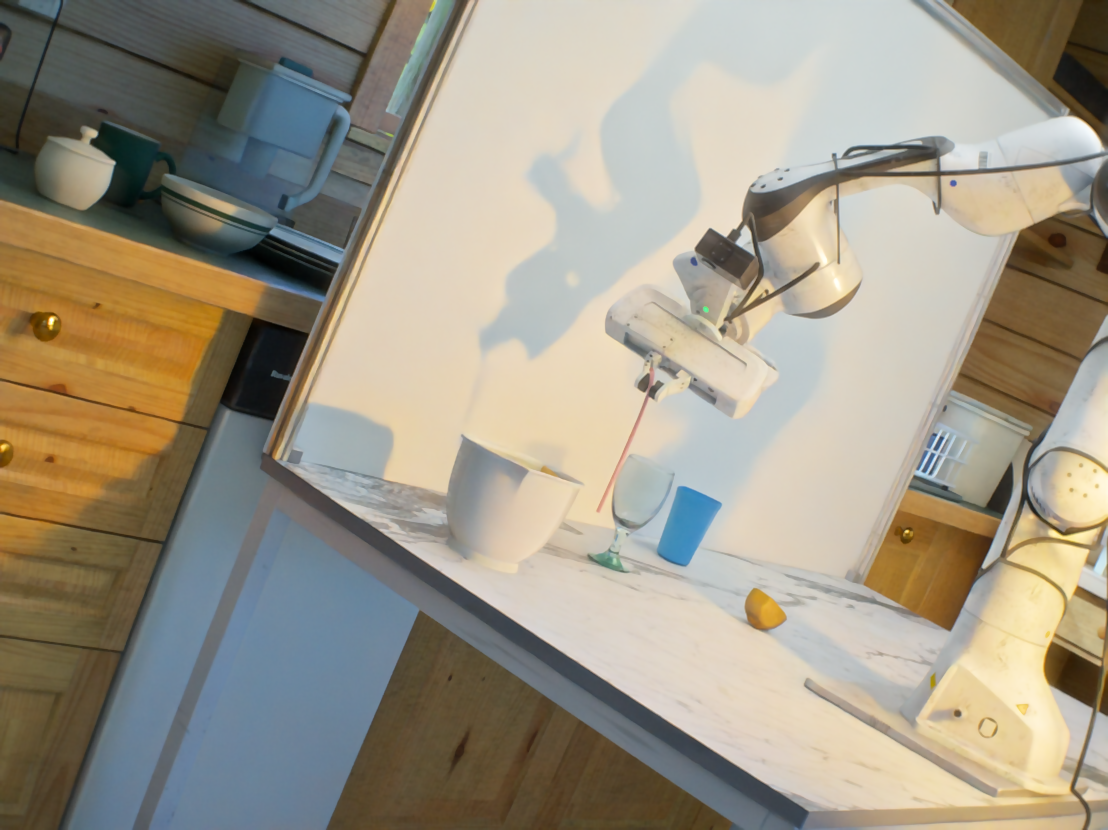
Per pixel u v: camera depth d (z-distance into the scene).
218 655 1.950
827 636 2.308
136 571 2.027
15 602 1.924
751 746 1.560
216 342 1.983
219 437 2.024
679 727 1.523
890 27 2.449
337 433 2.006
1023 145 1.885
